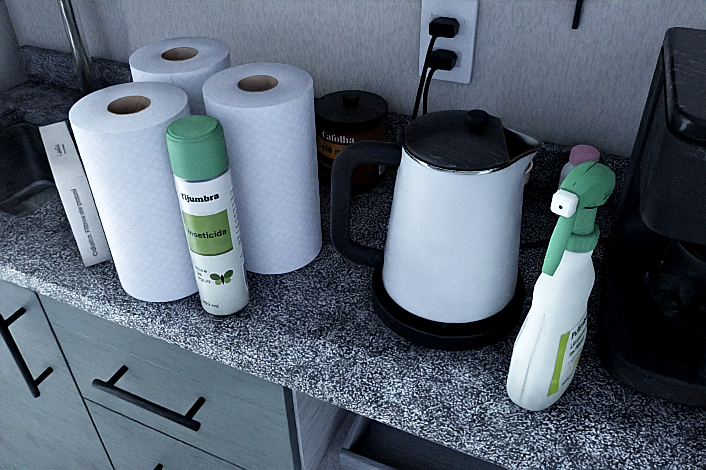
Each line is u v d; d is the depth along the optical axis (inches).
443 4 33.72
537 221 34.38
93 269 31.73
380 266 28.40
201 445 34.84
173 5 41.84
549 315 21.67
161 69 29.21
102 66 46.73
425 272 25.60
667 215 20.52
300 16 38.25
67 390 38.71
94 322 32.06
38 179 50.49
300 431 30.98
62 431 43.29
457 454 35.00
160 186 26.21
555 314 21.53
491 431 23.71
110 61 46.84
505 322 27.05
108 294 30.21
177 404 33.25
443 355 26.79
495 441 23.36
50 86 50.16
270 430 30.53
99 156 25.06
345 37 37.76
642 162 23.88
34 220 35.26
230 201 25.82
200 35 42.30
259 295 30.00
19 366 35.42
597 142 34.75
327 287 30.38
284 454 31.31
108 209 26.83
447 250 24.70
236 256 27.36
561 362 22.77
